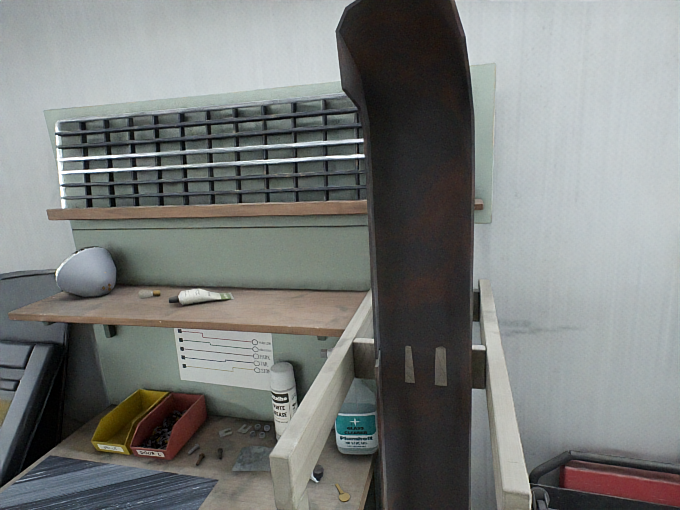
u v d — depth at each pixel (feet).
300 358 3.772
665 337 3.110
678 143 2.811
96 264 3.669
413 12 1.442
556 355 3.337
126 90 3.771
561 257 3.150
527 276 3.246
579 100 2.888
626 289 3.095
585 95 2.873
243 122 3.307
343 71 1.420
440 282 2.145
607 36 2.771
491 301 2.788
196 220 3.691
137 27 3.606
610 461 3.274
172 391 4.260
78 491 3.387
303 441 1.643
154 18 3.548
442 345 2.235
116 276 4.074
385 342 2.245
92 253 3.700
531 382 3.445
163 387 4.277
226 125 3.397
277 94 3.227
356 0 1.383
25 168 4.260
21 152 4.224
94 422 4.246
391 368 2.305
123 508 3.188
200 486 3.330
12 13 3.885
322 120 3.107
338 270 3.462
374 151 1.962
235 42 3.412
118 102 3.822
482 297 2.866
